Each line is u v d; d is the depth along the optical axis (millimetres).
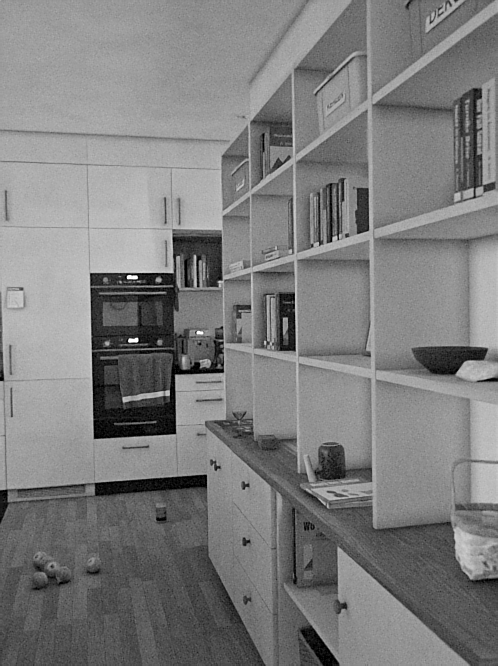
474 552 1276
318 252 1986
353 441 2249
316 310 2207
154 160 4870
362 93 1754
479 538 1263
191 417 4973
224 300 3343
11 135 4625
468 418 1678
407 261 1628
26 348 4677
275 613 2208
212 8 2839
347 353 2237
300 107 2179
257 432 2789
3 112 4216
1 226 4622
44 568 3340
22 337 4669
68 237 4731
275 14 2905
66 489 5048
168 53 3316
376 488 1620
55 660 2526
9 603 3039
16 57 3334
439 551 1467
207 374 4995
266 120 2735
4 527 4151
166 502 4649
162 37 3125
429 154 1636
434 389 1341
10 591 3173
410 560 1417
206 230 5021
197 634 2713
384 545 1511
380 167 1605
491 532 1254
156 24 2985
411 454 1641
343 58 2085
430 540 1539
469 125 1268
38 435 4710
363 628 1465
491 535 1255
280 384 2809
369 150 1613
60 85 3745
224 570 2979
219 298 5644
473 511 1403
